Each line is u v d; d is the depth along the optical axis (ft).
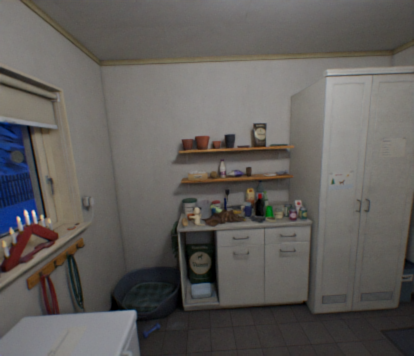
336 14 4.571
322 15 4.584
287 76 6.605
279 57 6.460
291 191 7.014
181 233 6.194
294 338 5.266
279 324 5.695
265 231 5.707
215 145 6.570
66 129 4.602
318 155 5.294
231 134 6.260
